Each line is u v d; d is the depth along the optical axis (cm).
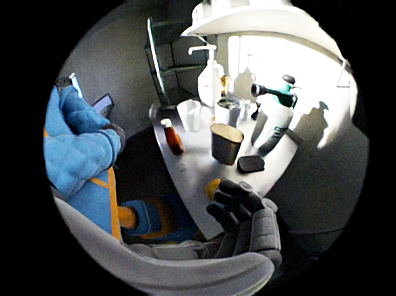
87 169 5.2
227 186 7.4
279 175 28.3
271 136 28.6
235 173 31.1
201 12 19.1
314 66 13.1
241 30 27.0
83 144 5.0
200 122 50.0
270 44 23.4
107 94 89.5
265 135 30.1
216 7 13.0
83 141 5.1
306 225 32.2
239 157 32.2
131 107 135.7
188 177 31.2
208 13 20.0
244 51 37.6
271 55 27.4
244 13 9.5
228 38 38.0
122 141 19.1
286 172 51.2
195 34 37.3
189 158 36.1
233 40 36.9
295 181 45.1
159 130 48.2
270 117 25.1
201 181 30.1
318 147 26.4
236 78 55.5
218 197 8.4
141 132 178.8
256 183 27.9
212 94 52.4
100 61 47.0
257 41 27.2
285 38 15.1
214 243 6.1
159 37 54.4
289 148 35.4
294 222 47.3
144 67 105.6
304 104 27.1
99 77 63.3
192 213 23.4
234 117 28.1
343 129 10.7
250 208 6.0
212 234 18.9
